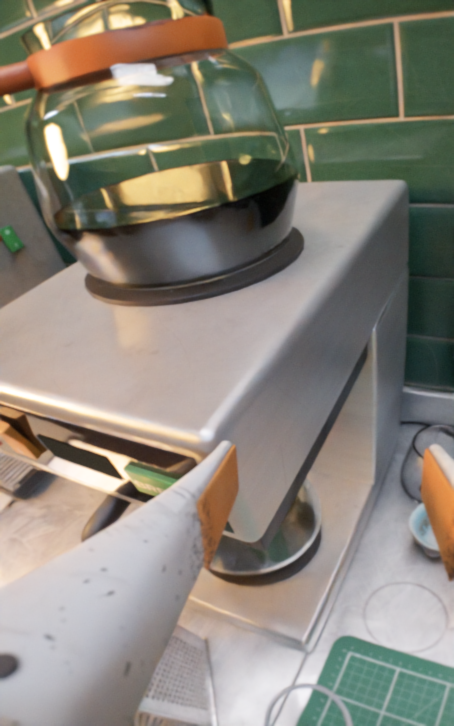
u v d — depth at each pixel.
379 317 0.355
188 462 0.166
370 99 0.381
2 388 0.207
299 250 0.267
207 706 0.375
